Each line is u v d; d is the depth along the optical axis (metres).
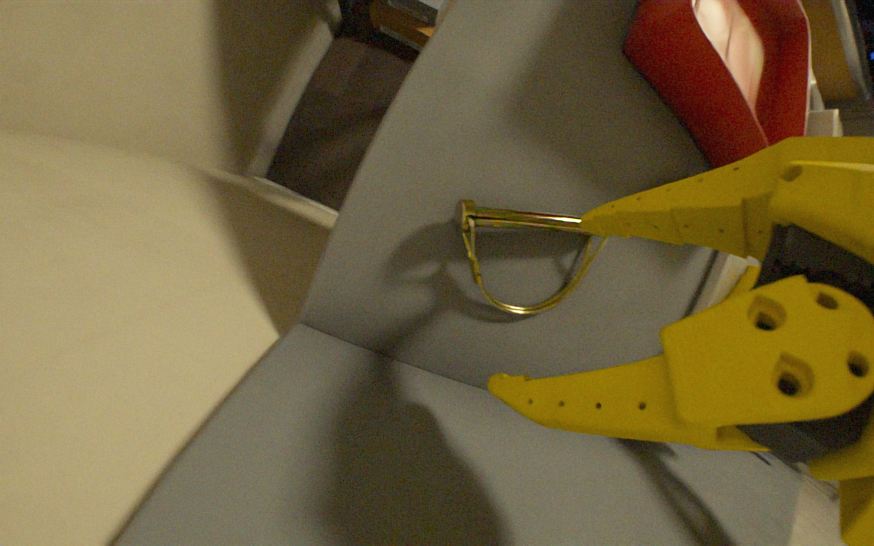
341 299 0.119
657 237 0.071
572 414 0.053
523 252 0.127
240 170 0.699
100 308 0.069
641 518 0.080
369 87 0.813
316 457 0.059
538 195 0.120
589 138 0.115
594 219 0.087
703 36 0.062
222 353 0.096
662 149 0.122
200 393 0.073
